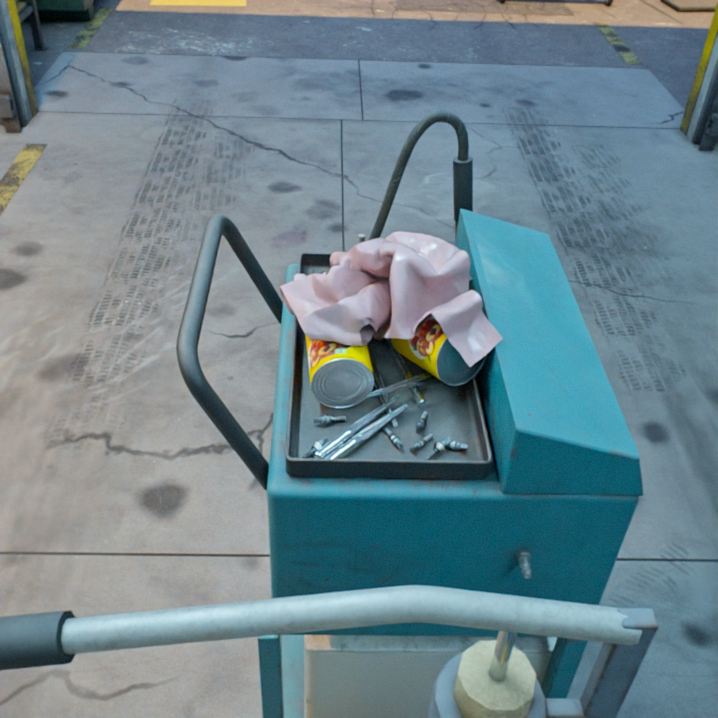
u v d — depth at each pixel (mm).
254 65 4302
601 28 5031
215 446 2067
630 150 3599
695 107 3662
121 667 1584
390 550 951
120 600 1702
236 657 1609
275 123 3704
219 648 1623
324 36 4728
